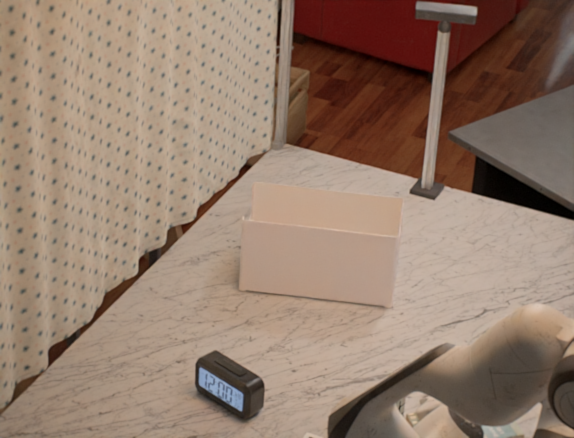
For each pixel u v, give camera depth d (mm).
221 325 3214
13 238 2882
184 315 3236
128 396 3013
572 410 1977
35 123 2828
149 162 3307
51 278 3050
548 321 2070
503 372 2082
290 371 3100
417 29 5741
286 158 3778
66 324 3138
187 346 3150
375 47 5863
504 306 3316
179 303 3270
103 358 3106
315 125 5547
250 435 2936
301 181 3694
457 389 2143
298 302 3293
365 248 3227
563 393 1980
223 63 3472
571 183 3790
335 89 5776
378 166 5335
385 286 3265
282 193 3361
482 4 5894
